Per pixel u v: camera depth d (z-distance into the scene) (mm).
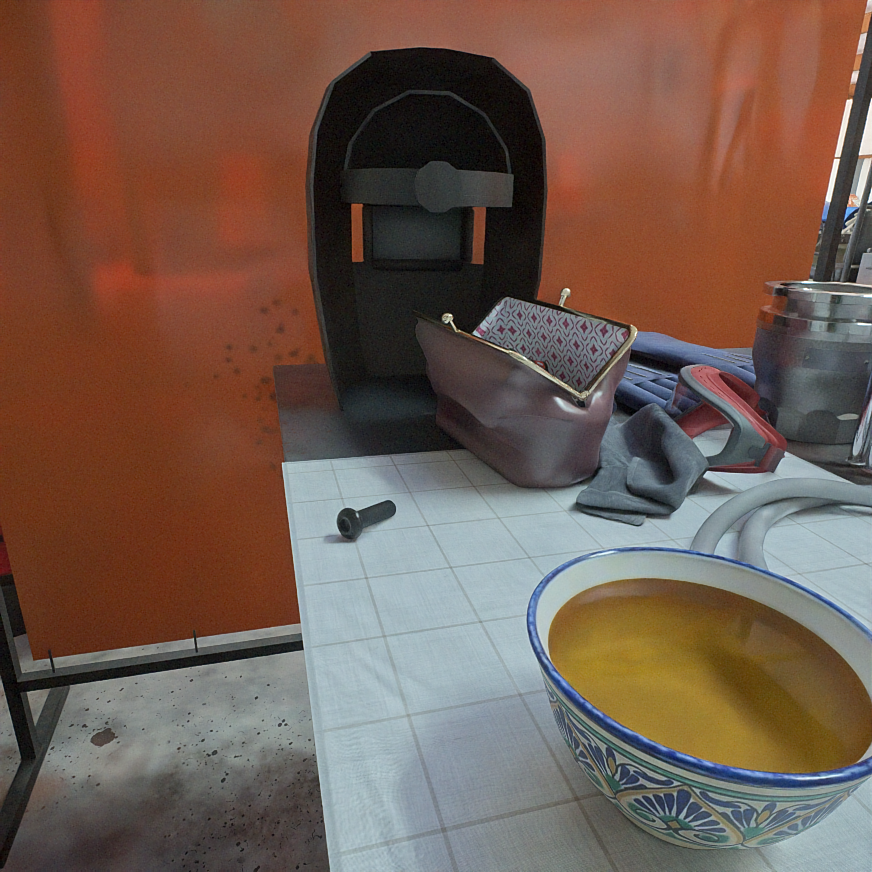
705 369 563
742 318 1369
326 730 259
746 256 1321
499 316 618
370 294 778
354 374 760
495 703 275
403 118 710
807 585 369
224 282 1070
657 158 1195
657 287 1283
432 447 568
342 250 738
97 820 1163
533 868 207
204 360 1099
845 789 171
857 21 1208
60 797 1205
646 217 1229
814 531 432
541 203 640
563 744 255
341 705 272
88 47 913
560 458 462
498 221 741
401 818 223
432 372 562
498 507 454
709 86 1173
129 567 1189
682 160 1206
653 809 188
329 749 250
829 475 526
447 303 798
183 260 1038
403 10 1008
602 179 1186
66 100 927
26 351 1026
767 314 605
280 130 1015
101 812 1178
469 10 1030
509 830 219
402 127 718
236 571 1246
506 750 252
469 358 488
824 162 1288
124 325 1046
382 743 253
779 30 1180
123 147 963
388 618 330
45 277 999
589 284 1247
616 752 184
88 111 937
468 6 1028
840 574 381
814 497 458
